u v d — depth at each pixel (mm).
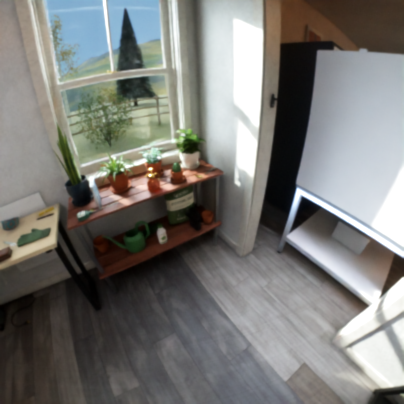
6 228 785
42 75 684
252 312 1153
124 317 1144
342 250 1236
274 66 768
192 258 1592
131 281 1402
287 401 650
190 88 1224
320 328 971
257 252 1604
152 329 1080
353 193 833
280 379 760
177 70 1121
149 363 889
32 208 982
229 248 1666
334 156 869
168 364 889
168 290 1338
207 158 1518
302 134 1477
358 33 1622
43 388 655
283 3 1137
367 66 529
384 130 585
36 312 1078
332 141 847
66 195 1109
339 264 1135
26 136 796
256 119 921
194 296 1291
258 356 897
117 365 860
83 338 979
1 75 564
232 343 986
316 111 858
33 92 709
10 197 873
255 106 889
